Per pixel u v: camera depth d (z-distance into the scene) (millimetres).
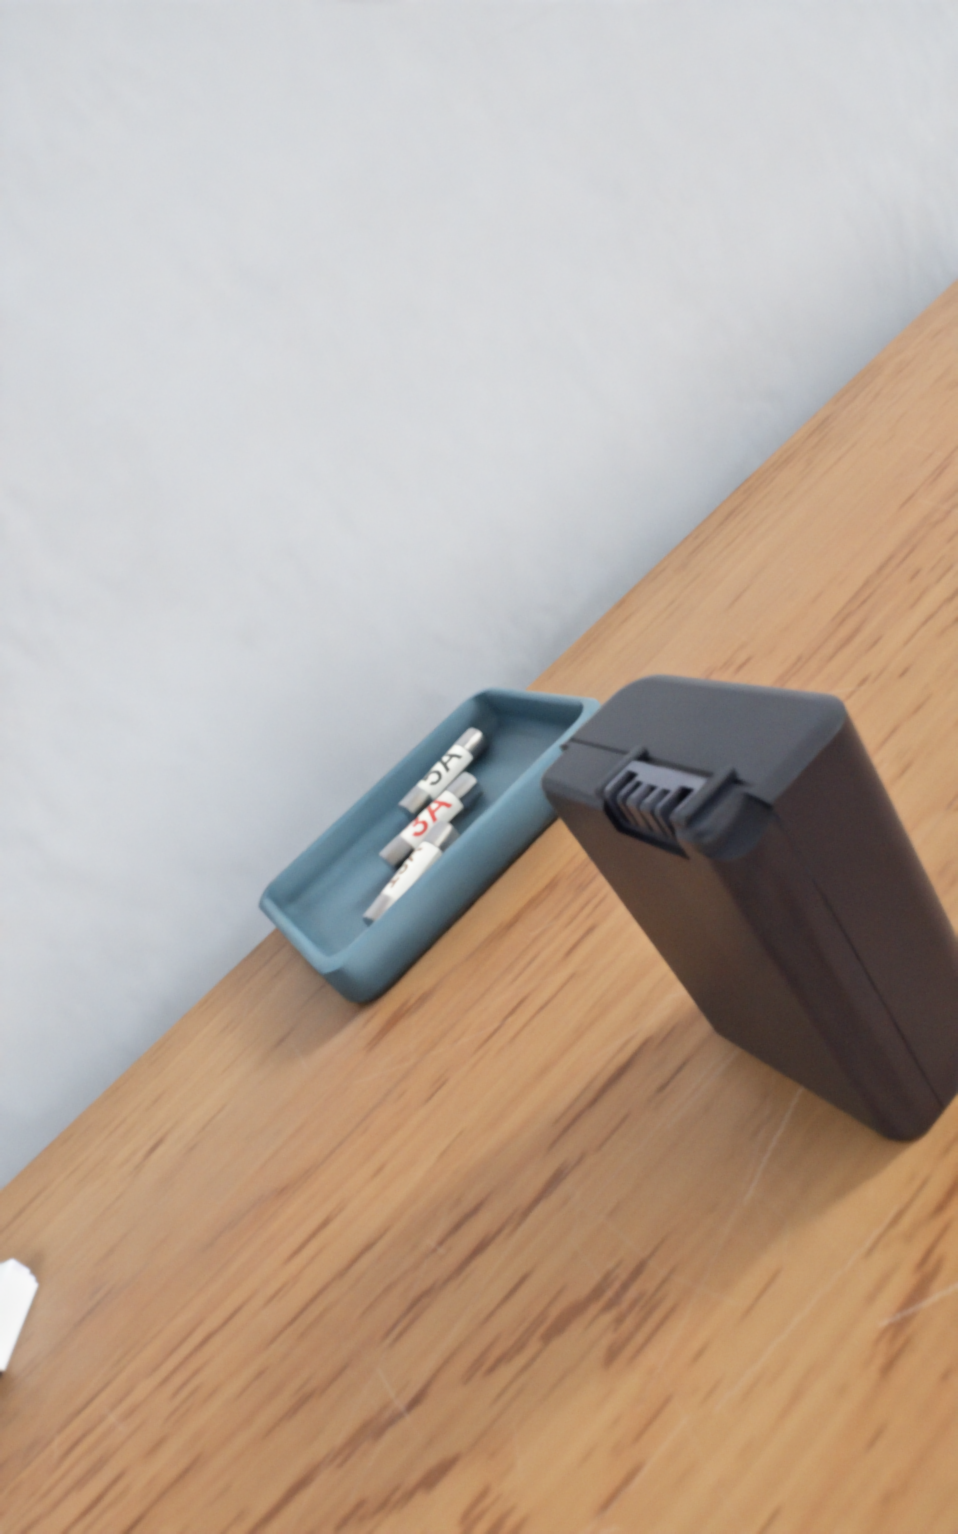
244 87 200
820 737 71
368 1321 107
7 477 189
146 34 188
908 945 79
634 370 260
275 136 205
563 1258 99
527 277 240
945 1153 83
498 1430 87
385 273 222
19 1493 115
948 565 161
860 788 73
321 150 210
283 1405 104
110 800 208
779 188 277
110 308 194
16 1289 147
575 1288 95
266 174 205
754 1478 71
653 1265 92
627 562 268
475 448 240
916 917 79
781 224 279
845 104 286
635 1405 82
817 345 293
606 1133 109
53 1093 210
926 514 181
